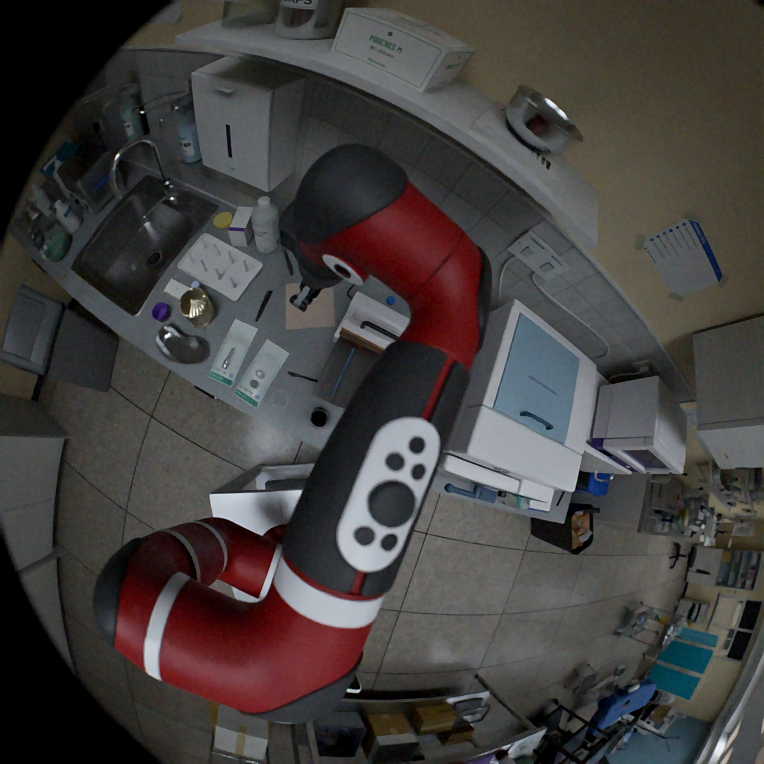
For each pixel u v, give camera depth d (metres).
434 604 1.694
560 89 0.266
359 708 0.998
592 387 0.856
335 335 0.774
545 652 2.141
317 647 0.119
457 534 1.895
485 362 0.706
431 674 1.527
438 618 1.683
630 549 3.142
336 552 0.141
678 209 0.376
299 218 0.167
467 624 1.787
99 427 0.712
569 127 0.294
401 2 0.146
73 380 0.464
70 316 0.389
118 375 0.837
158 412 0.998
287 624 0.120
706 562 4.385
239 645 0.098
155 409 0.987
